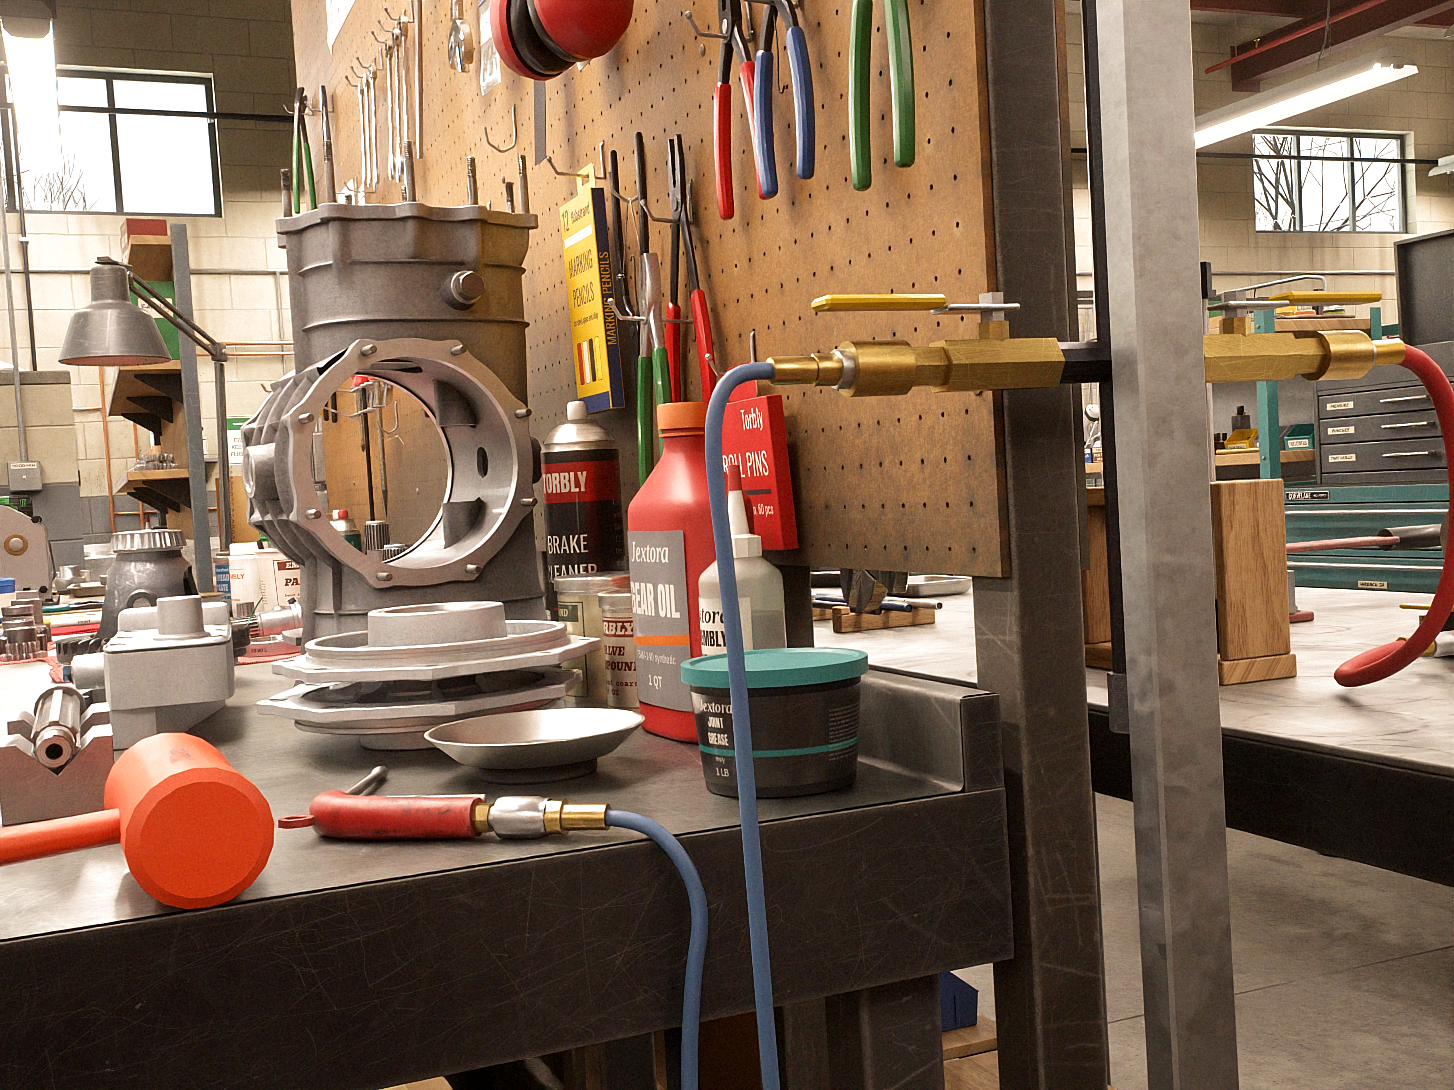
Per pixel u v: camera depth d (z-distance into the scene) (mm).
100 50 8386
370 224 1321
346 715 991
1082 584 1287
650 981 740
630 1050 1300
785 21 966
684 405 1025
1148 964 765
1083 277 10932
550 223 1528
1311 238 11743
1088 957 839
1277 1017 2928
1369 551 3803
